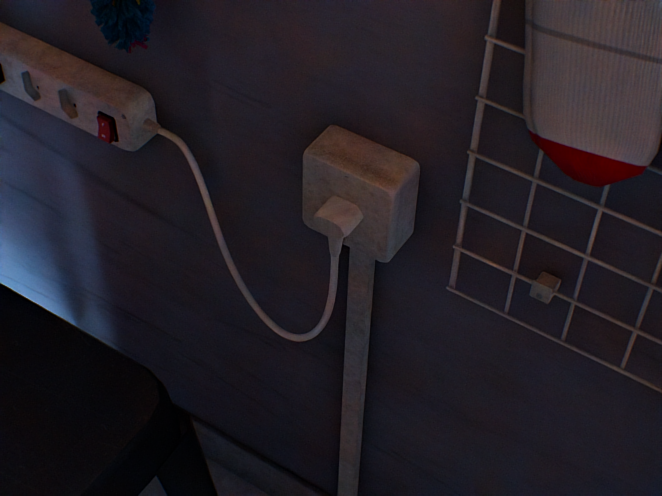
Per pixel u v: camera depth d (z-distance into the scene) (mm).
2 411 899
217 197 1021
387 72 794
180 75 936
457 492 1111
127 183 1097
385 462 1156
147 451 903
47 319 968
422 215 872
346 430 1134
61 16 981
